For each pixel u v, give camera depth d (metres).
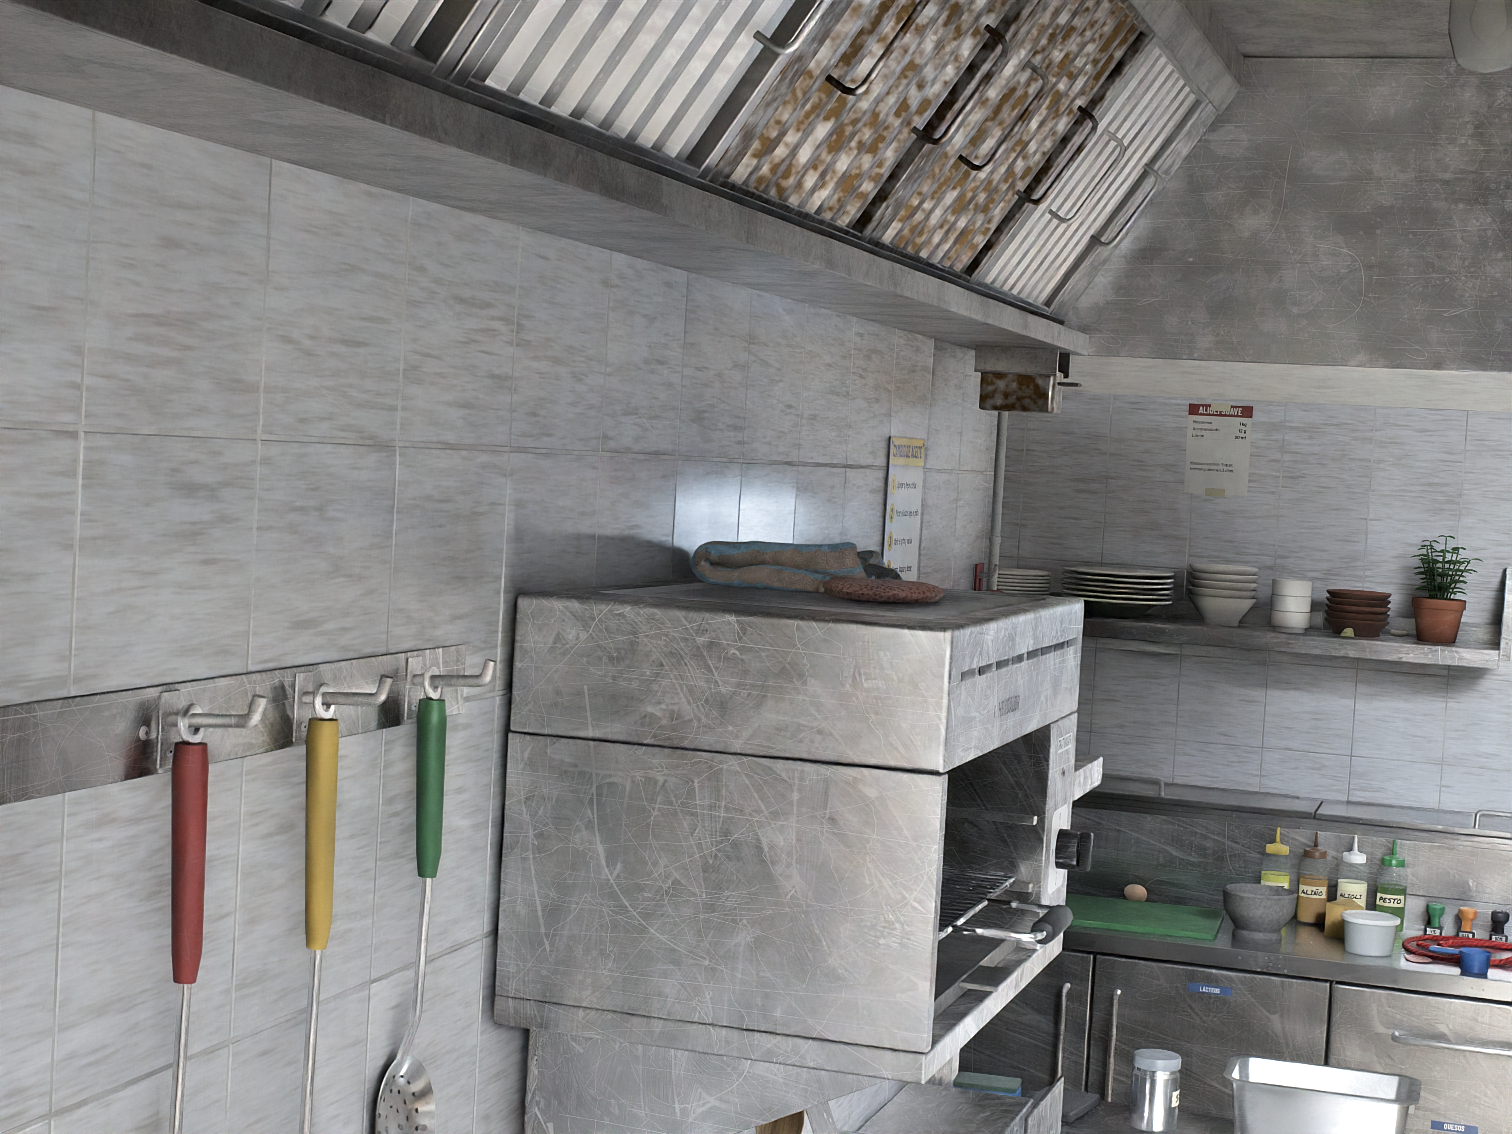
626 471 2.200
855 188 2.325
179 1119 1.476
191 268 1.469
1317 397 5.466
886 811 1.858
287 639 1.616
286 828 1.634
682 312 2.313
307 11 1.331
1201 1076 4.851
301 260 1.598
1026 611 2.121
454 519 1.855
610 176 1.677
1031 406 3.386
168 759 1.473
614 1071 2.043
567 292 2.037
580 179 1.625
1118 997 4.867
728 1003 1.904
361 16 1.381
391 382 1.736
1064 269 3.313
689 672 1.906
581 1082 2.053
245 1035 1.602
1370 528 5.437
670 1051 2.026
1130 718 5.623
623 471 2.193
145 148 1.412
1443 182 3.334
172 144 1.439
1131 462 5.604
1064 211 3.089
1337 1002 4.761
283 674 1.607
